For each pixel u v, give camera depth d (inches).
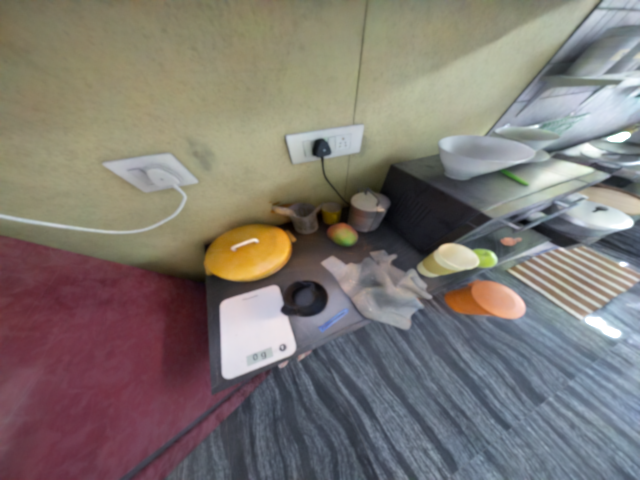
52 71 8.15
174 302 21.00
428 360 36.72
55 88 8.59
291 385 34.60
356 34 10.89
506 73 17.52
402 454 28.19
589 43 17.74
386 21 10.87
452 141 16.13
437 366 35.97
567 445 28.29
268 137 14.45
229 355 14.31
